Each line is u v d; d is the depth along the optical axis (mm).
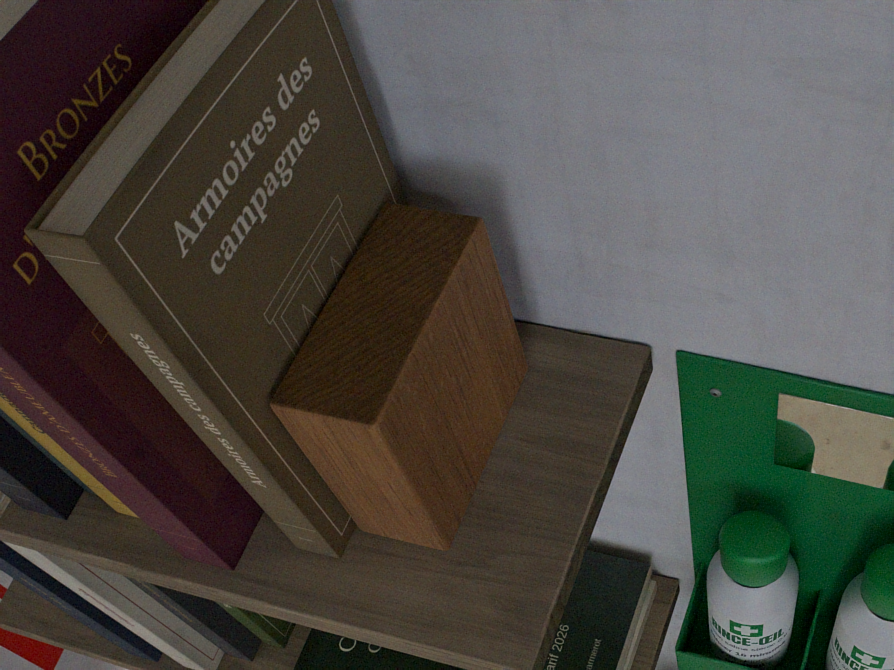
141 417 403
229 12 333
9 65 288
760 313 508
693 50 369
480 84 410
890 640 679
